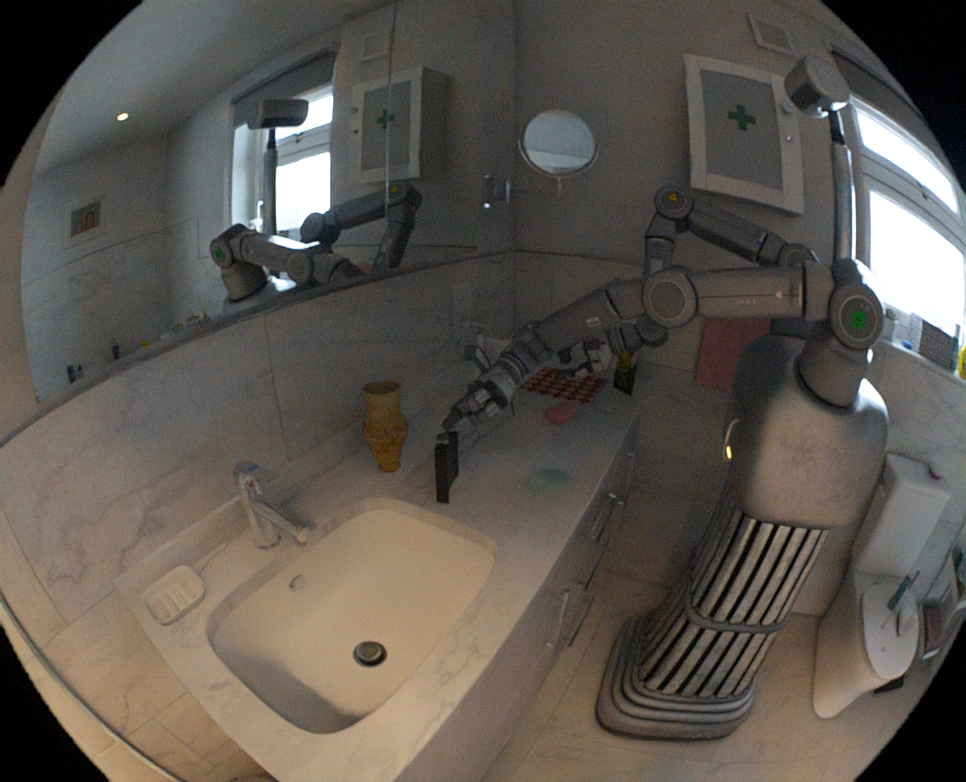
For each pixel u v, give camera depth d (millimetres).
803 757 649
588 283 1361
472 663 486
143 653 471
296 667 603
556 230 1352
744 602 775
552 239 1371
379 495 805
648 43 910
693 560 1002
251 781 534
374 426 812
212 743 585
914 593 919
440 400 1182
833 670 846
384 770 332
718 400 1280
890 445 952
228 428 645
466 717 542
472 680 461
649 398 1401
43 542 304
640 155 1118
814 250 945
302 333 753
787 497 624
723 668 847
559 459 925
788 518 642
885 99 429
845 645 827
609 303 728
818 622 1236
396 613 745
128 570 463
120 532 458
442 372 1196
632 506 1576
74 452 376
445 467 754
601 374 1366
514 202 1372
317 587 723
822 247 924
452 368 1224
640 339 903
